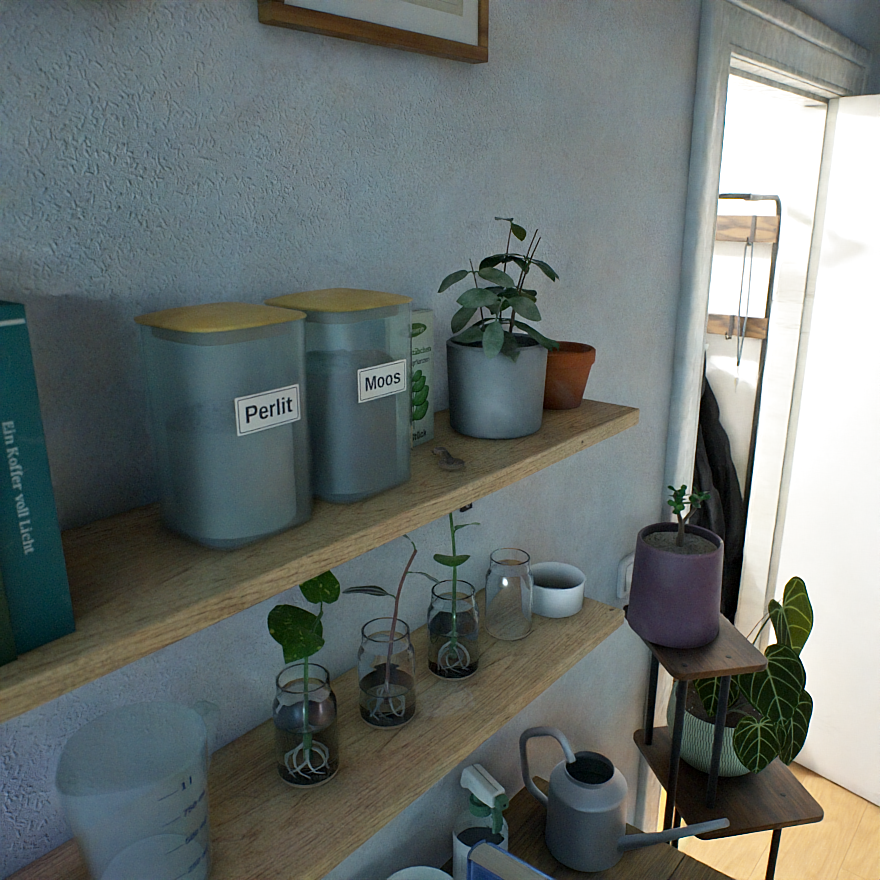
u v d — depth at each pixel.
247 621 0.853
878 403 2.229
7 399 0.455
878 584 2.327
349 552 0.661
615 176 1.282
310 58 0.779
